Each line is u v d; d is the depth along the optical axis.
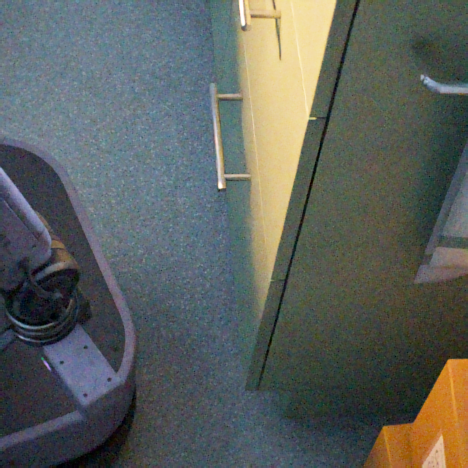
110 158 1.867
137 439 1.613
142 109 1.929
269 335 1.431
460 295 1.387
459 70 1.025
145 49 2.001
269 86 1.296
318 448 1.638
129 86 1.952
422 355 1.519
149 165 1.869
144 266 1.767
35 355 1.382
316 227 1.226
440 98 1.058
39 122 1.890
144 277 1.756
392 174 1.156
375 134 1.096
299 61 1.107
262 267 1.372
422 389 1.615
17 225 0.873
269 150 1.304
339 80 1.024
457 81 0.968
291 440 1.640
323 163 1.129
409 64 1.013
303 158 1.121
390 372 1.555
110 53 1.987
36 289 0.935
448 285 1.363
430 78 0.965
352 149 1.113
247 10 1.202
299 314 1.388
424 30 0.976
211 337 1.715
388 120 1.079
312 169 1.138
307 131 1.085
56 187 1.515
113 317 1.423
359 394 1.607
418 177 1.164
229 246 1.804
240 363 1.697
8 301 0.955
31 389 1.357
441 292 1.376
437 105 1.066
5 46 1.970
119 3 2.053
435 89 0.964
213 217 1.829
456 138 1.113
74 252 1.466
